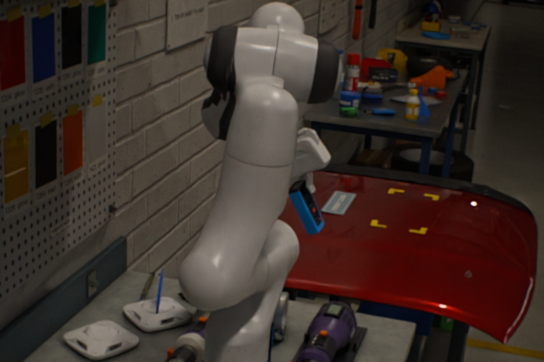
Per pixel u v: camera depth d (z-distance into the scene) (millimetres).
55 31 1691
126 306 1994
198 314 1855
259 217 1365
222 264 1357
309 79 1353
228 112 1659
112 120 2010
